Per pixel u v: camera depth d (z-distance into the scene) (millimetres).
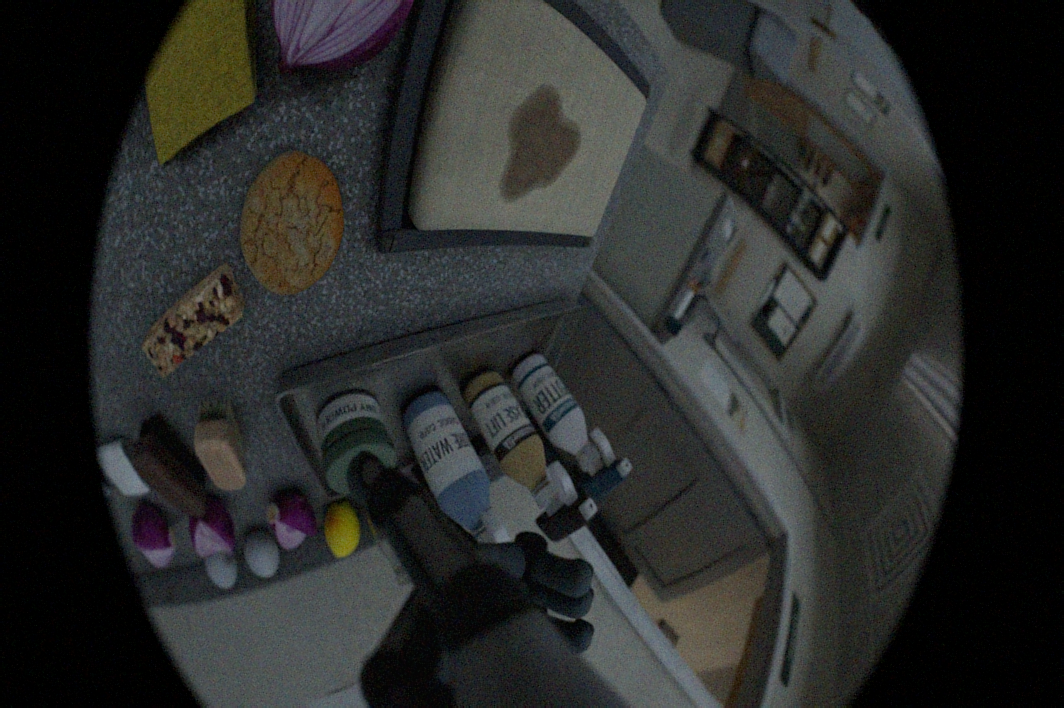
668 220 1137
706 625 1124
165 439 67
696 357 1397
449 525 62
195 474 111
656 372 1249
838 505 923
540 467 316
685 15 822
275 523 187
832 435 1468
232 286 99
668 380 1191
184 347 74
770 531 786
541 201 211
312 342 179
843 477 1019
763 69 704
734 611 971
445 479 258
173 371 75
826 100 897
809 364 1711
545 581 86
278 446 197
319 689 157
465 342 311
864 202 1215
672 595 1218
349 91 101
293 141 94
